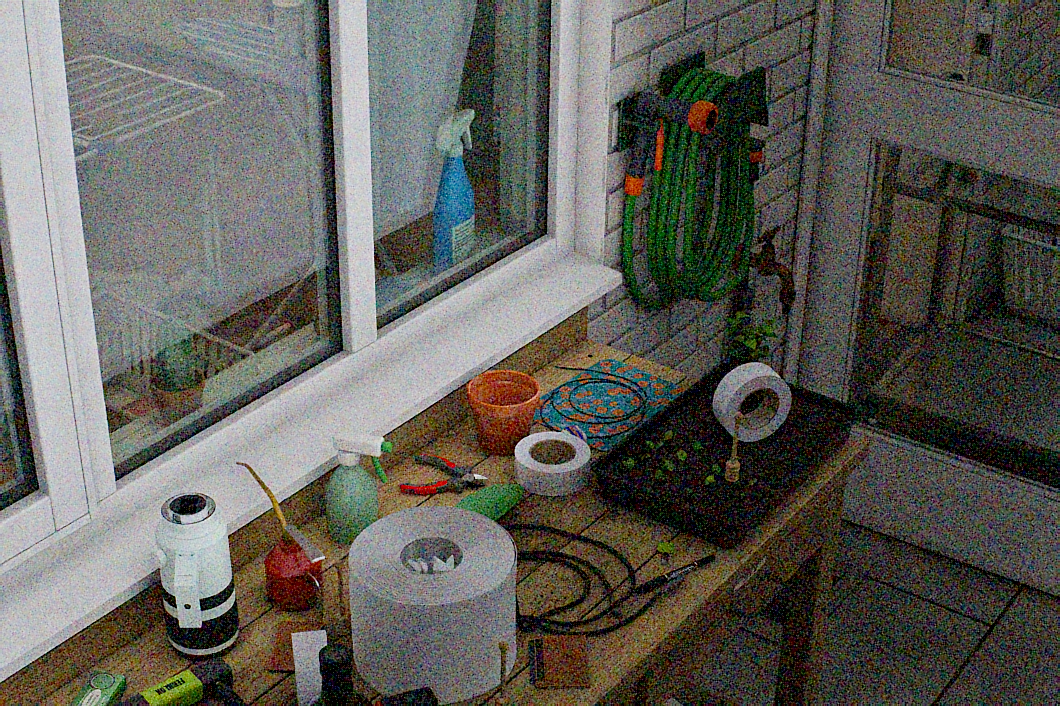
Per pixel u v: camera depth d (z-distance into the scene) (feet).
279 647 6.637
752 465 7.711
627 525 7.509
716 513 7.353
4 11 5.480
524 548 7.336
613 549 7.303
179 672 6.519
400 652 6.277
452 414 8.192
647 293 9.696
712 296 9.743
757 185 10.509
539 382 8.652
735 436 7.487
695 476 7.619
